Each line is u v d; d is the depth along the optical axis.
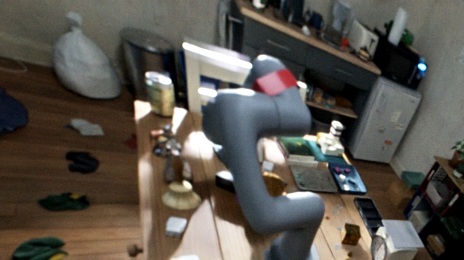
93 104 1.622
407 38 2.341
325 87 2.298
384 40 2.161
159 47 1.628
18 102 1.397
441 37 2.424
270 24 1.627
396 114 2.555
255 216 0.502
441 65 2.457
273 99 0.487
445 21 2.372
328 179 1.100
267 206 0.504
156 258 0.606
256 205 0.492
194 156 0.849
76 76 1.527
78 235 1.157
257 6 1.574
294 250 0.665
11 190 1.140
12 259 1.005
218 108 0.441
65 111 1.501
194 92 0.946
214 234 0.713
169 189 0.692
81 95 1.621
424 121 2.695
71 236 1.142
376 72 2.183
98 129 1.507
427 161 2.723
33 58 1.590
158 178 0.736
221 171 0.801
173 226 0.653
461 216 2.320
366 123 2.496
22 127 1.329
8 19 1.460
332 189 1.071
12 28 1.488
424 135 2.716
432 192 2.312
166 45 1.673
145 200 0.679
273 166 1.007
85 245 1.147
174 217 0.688
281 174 1.001
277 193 0.698
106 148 1.481
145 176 0.721
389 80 2.363
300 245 0.655
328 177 1.109
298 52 1.824
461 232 2.155
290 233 0.626
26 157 1.251
